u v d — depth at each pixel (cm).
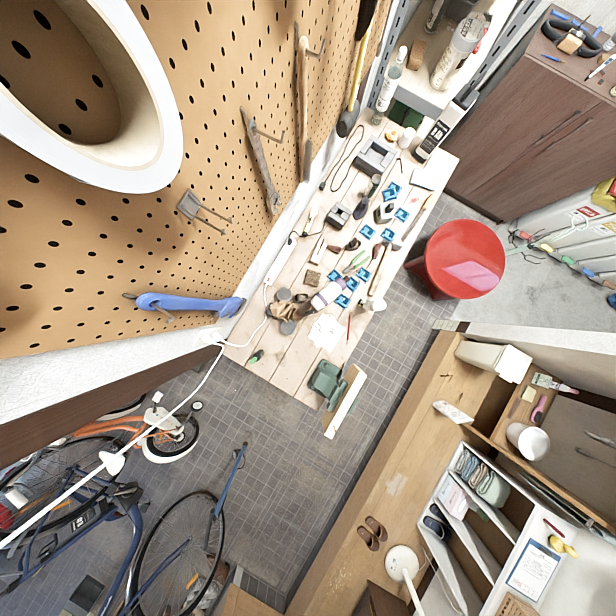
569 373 95.0
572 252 146.7
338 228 72.1
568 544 83.0
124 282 20.3
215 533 150.4
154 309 23.8
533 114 95.3
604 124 86.2
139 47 9.5
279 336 71.9
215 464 152.7
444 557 110.1
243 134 24.5
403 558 120.4
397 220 73.9
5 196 10.8
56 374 20.5
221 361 156.4
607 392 91.0
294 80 27.8
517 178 123.1
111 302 20.2
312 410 154.7
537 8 85.5
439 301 158.8
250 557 149.6
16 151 10.3
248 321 72.1
